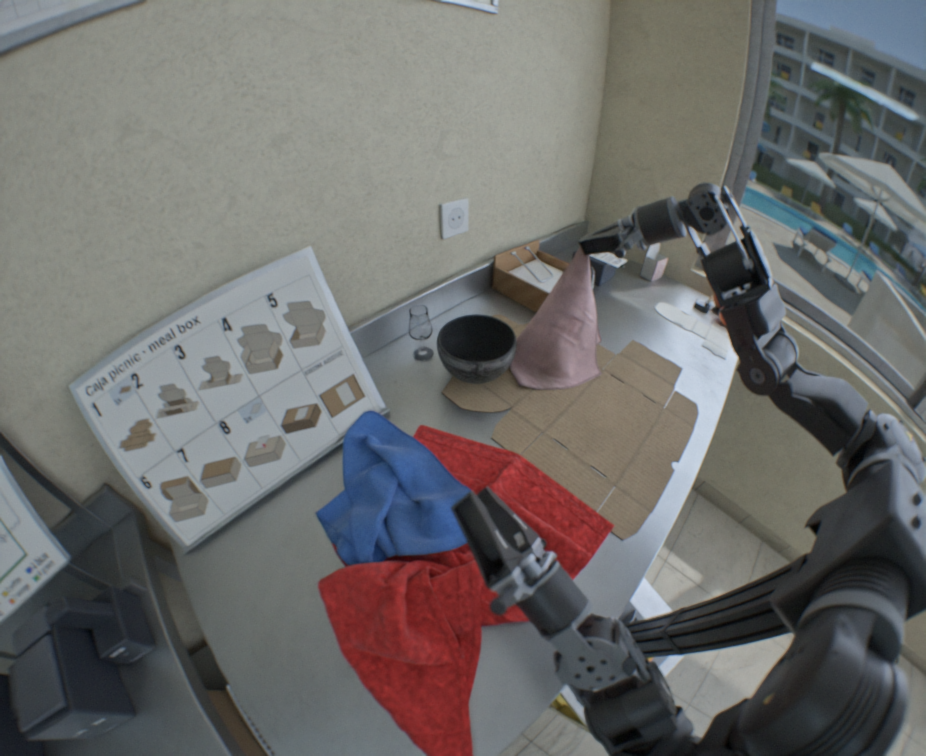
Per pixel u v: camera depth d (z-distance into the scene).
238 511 0.448
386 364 0.694
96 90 0.138
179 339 0.376
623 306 0.855
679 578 1.097
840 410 0.224
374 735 0.256
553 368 0.636
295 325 0.484
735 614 0.266
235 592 0.366
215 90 0.267
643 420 0.580
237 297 0.422
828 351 0.671
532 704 0.286
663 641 0.411
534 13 0.482
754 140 0.617
